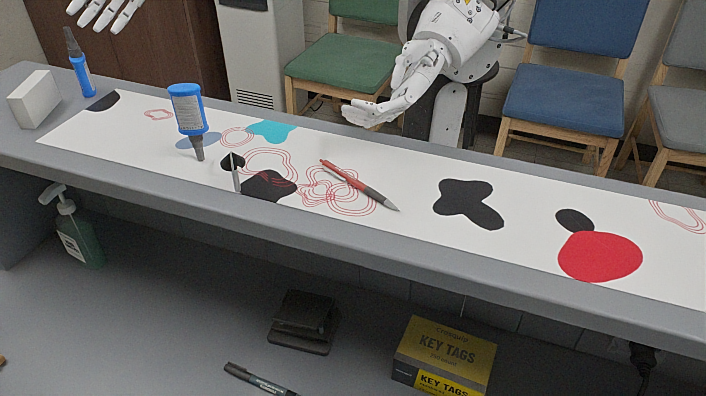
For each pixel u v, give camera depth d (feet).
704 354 1.596
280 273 3.189
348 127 2.494
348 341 2.811
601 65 7.612
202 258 3.281
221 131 2.448
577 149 7.363
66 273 3.174
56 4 8.509
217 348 2.770
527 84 6.923
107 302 3.004
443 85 3.737
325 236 1.906
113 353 2.741
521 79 7.073
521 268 1.790
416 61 2.117
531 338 2.836
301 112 8.101
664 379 2.650
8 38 8.706
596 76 7.139
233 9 7.706
